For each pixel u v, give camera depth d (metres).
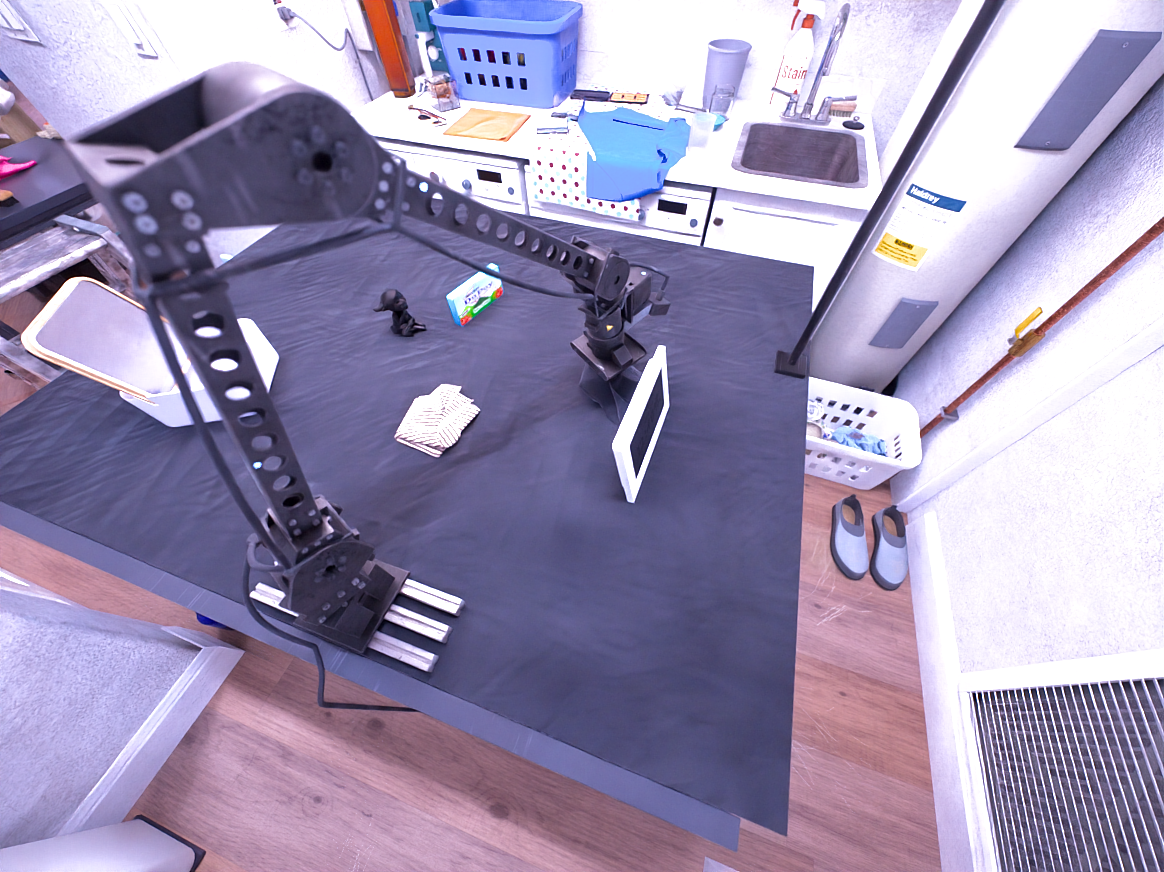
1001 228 1.144
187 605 0.600
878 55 1.298
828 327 1.587
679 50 1.437
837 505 1.510
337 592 0.485
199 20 1.025
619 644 0.568
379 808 1.061
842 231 1.172
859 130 1.319
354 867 1.000
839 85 1.368
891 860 1.007
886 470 1.440
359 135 0.255
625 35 1.451
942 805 1.043
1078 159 1.018
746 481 0.713
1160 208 0.924
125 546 0.647
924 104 1.098
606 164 1.200
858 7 1.235
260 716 1.173
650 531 0.661
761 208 1.192
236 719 1.169
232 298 1.001
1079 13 0.827
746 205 1.198
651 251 1.117
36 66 1.210
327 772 1.102
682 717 0.520
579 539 0.654
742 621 0.585
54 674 0.853
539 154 1.242
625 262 0.577
